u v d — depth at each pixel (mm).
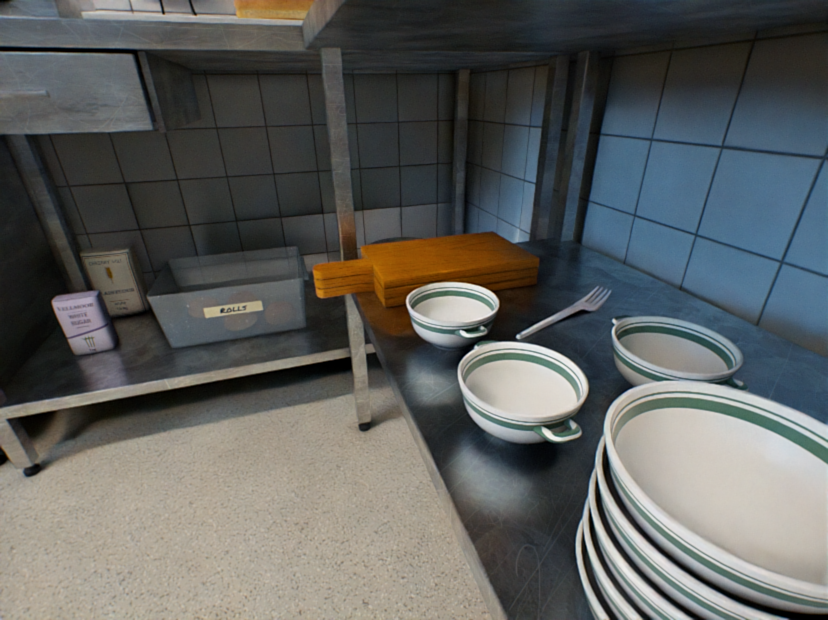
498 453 433
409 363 580
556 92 988
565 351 601
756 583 178
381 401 1225
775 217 648
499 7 411
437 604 737
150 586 773
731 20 524
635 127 868
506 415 391
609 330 652
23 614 736
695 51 728
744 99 665
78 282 1361
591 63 876
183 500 936
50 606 747
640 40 711
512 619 297
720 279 745
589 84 894
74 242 1371
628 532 218
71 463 1037
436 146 1593
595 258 934
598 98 952
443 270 738
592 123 981
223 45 746
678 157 787
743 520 241
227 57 885
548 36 634
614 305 728
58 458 1052
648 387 279
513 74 1257
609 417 254
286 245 1581
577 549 288
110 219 1375
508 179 1374
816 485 242
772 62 622
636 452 272
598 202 1001
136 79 733
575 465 418
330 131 781
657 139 826
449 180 1665
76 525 886
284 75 1351
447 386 533
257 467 1015
